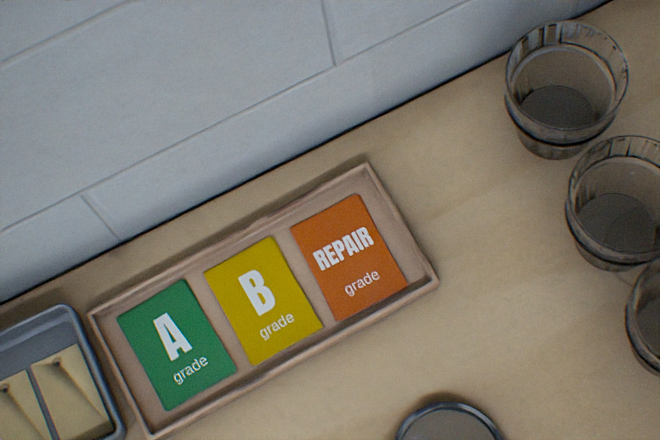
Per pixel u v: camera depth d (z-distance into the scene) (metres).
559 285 0.950
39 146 0.795
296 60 0.857
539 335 0.940
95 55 0.729
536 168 0.980
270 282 0.964
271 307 0.958
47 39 0.691
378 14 0.853
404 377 0.940
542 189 0.974
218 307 0.964
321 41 0.849
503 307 0.949
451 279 0.959
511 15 0.961
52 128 0.782
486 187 0.979
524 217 0.969
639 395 0.920
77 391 0.955
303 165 0.998
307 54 0.857
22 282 0.978
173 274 0.972
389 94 0.987
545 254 0.959
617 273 0.949
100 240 0.976
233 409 0.944
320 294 0.960
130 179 0.903
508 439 0.919
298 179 0.995
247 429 0.939
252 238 0.979
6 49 0.680
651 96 0.989
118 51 0.737
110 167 0.870
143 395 0.949
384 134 1.000
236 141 0.930
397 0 0.848
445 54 0.968
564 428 0.918
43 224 0.902
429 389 0.936
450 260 0.964
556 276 0.953
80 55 0.721
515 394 0.929
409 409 0.932
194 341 0.955
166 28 0.739
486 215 0.972
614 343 0.933
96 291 0.982
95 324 0.958
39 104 0.749
